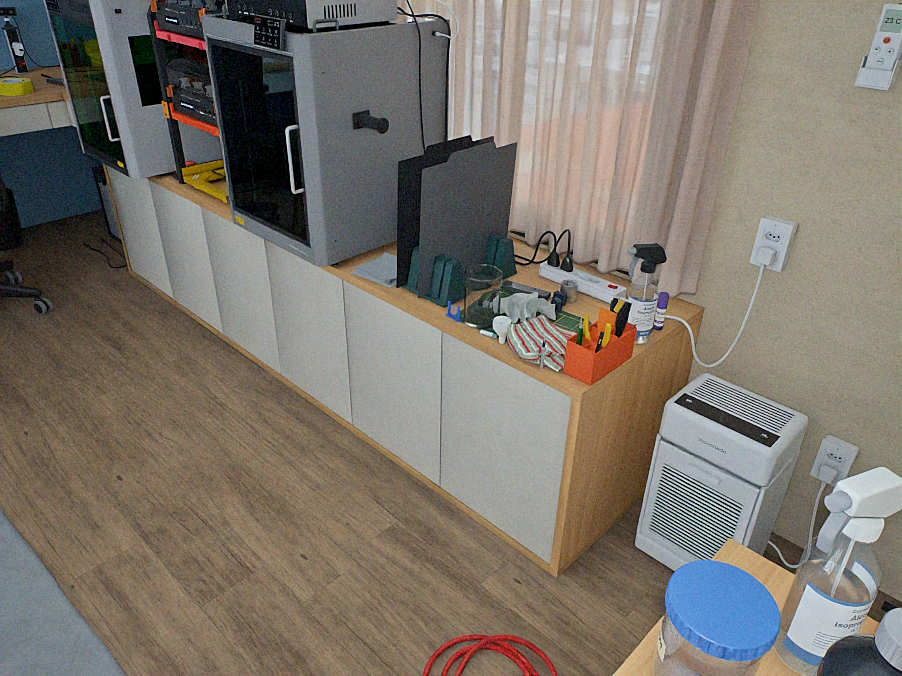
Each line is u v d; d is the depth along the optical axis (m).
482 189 1.861
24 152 3.640
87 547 1.888
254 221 2.157
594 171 1.850
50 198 3.809
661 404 1.904
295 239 2.023
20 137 3.602
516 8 1.831
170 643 1.645
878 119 1.441
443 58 2.023
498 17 1.903
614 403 1.669
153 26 2.364
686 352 1.893
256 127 2.214
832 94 1.483
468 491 1.972
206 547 1.893
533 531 1.826
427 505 2.040
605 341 1.520
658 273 1.888
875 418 1.662
